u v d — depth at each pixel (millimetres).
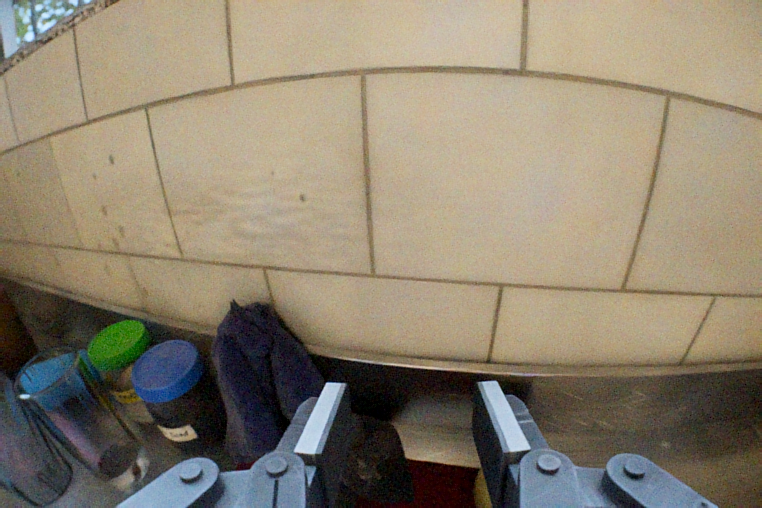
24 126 242
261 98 203
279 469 57
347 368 288
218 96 205
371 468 238
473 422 102
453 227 226
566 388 262
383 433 286
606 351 255
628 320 237
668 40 145
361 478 246
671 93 160
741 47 132
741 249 192
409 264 245
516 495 58
